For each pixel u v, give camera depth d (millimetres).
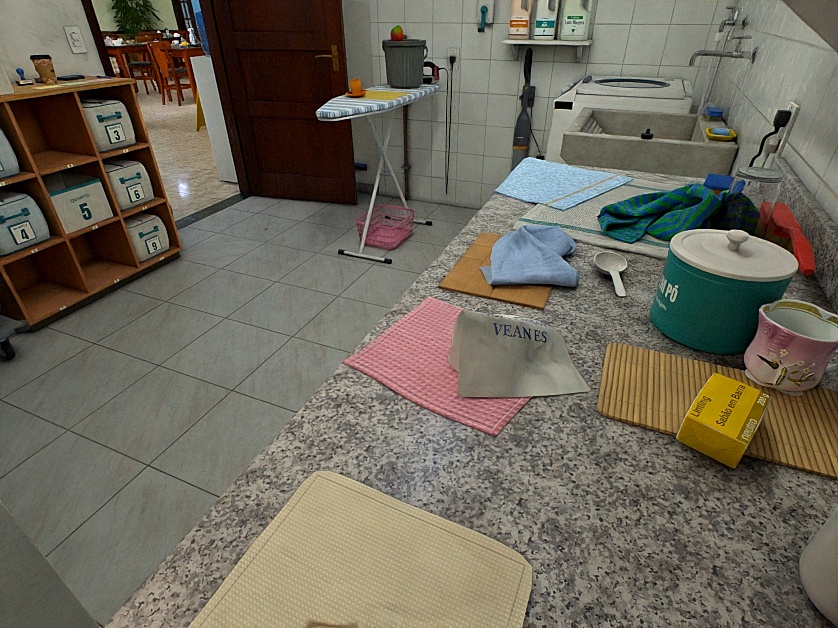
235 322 2292
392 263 2815
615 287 745
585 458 472
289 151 3555
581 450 480
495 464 466
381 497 430
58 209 2202
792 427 500
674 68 2665
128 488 1500
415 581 369
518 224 963
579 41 2639
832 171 862
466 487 444
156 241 2711
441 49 3106
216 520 416
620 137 1769
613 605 356
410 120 3432
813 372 514
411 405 536
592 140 1807
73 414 1775
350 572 375
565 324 672
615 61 2759
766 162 1282
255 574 374
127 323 2288
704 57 2588
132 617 350
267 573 375
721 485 445
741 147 1610
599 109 2256
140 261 2668
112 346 2133
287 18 3065
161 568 381
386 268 2762
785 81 1280
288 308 2397
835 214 812
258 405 1811
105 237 2600
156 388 1895
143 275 2694
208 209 3588
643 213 939
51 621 753
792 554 388
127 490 1493
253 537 403
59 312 2312
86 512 1429
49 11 2299
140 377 1952
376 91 2704
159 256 2749
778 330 512
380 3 3114
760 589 365
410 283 2610
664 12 2560
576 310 703
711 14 2488
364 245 3031
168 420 1747
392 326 667
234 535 404
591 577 373
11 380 1940
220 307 2408
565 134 1835
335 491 436
